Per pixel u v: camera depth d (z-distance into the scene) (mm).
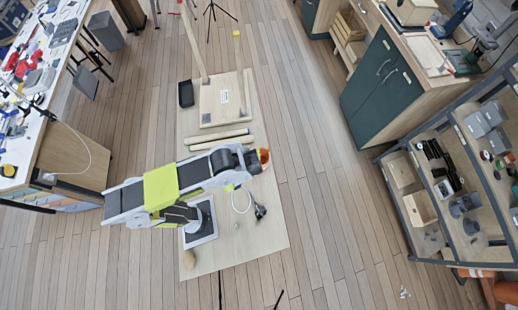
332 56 2201
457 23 950
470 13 940
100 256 1284
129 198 295
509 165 767
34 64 1025
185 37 2265
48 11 1292
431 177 1105
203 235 688
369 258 1344
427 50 937
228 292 1242
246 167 386
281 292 1205
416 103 1021
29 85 908
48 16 1287
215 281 1266
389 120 1197
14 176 746
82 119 1757
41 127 870
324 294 1250
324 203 1503
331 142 1729
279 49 2213
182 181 316
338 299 1238
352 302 1230
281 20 2451
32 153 802
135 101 1856
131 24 2125
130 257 1297
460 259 911
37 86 922
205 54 2146
